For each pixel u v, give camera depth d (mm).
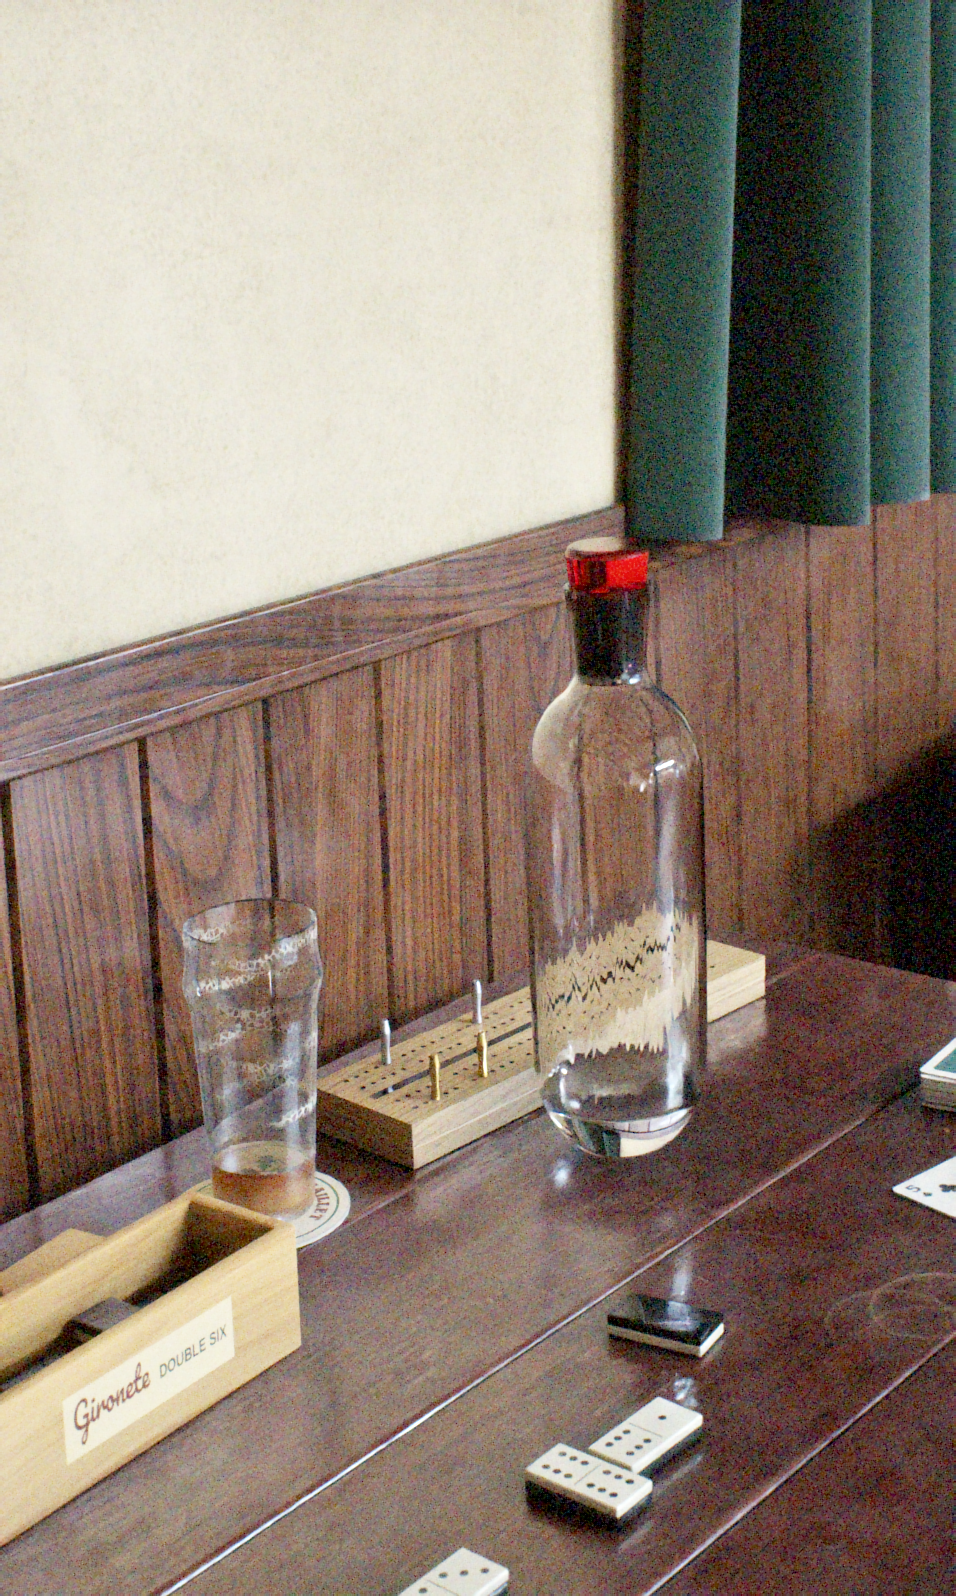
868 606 2053
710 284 1723
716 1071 1364
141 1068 1462
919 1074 1343
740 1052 1387
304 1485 988
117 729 1410
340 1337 1102
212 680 1464
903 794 2127
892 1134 1272
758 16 1776
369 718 1590
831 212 1742
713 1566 920
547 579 1702
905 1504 951
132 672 1415
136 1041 1457
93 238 1376
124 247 1394
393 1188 1246
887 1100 1315
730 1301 1113
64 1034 1414
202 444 1454
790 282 1777
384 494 1581
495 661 1685
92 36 1362
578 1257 1162
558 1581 916
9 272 1333
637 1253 1162
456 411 1627
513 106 1644
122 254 1393
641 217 1725
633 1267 1149
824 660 2008
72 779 1401
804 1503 956
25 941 1385
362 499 1565
